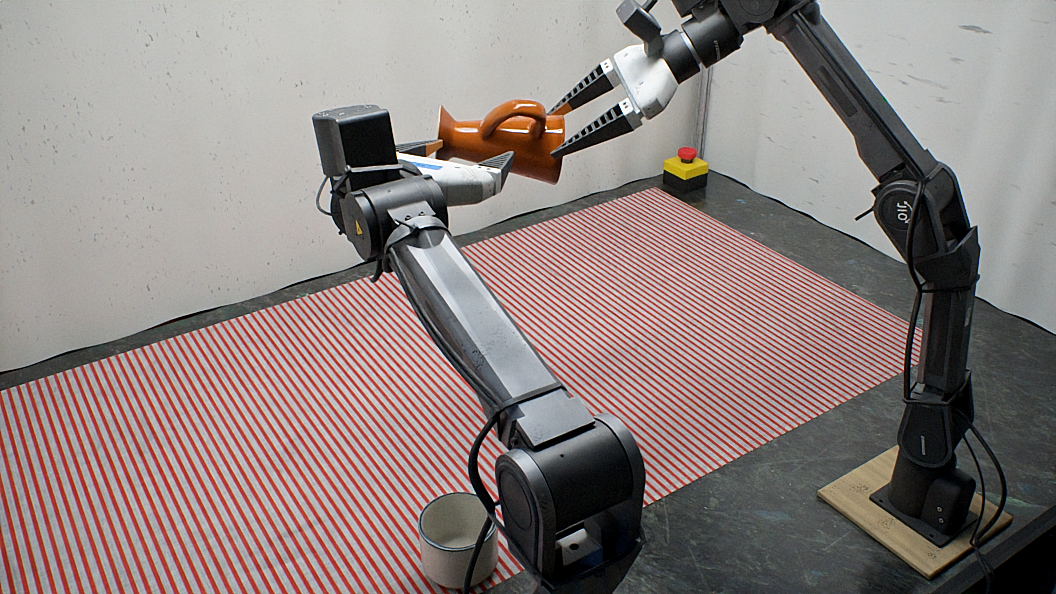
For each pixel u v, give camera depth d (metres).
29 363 1.412
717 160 2.015
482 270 1.656
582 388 1.356
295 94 1.470
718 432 1.270
